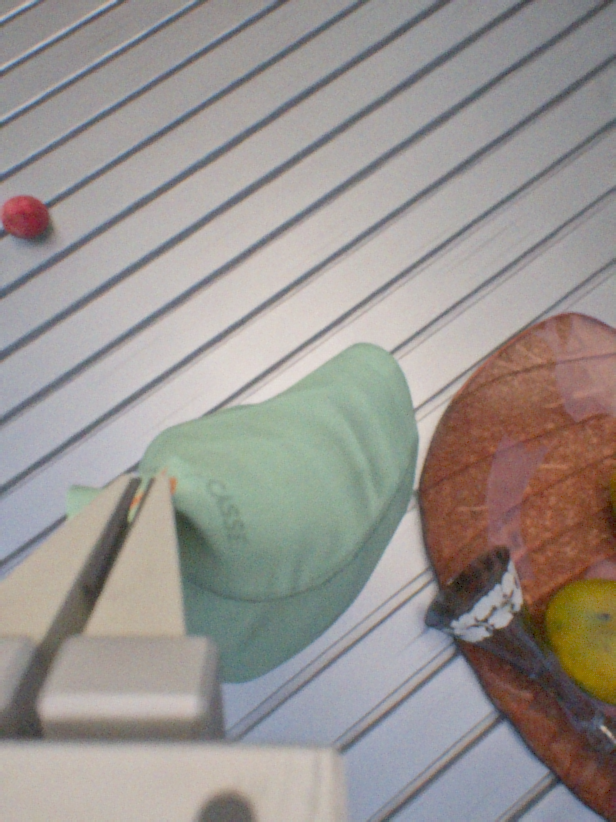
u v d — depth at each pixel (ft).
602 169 1.723
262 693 1.400
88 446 1.568
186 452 0.520
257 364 1.609
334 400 0.698
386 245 1.687
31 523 1.522
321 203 1.760
